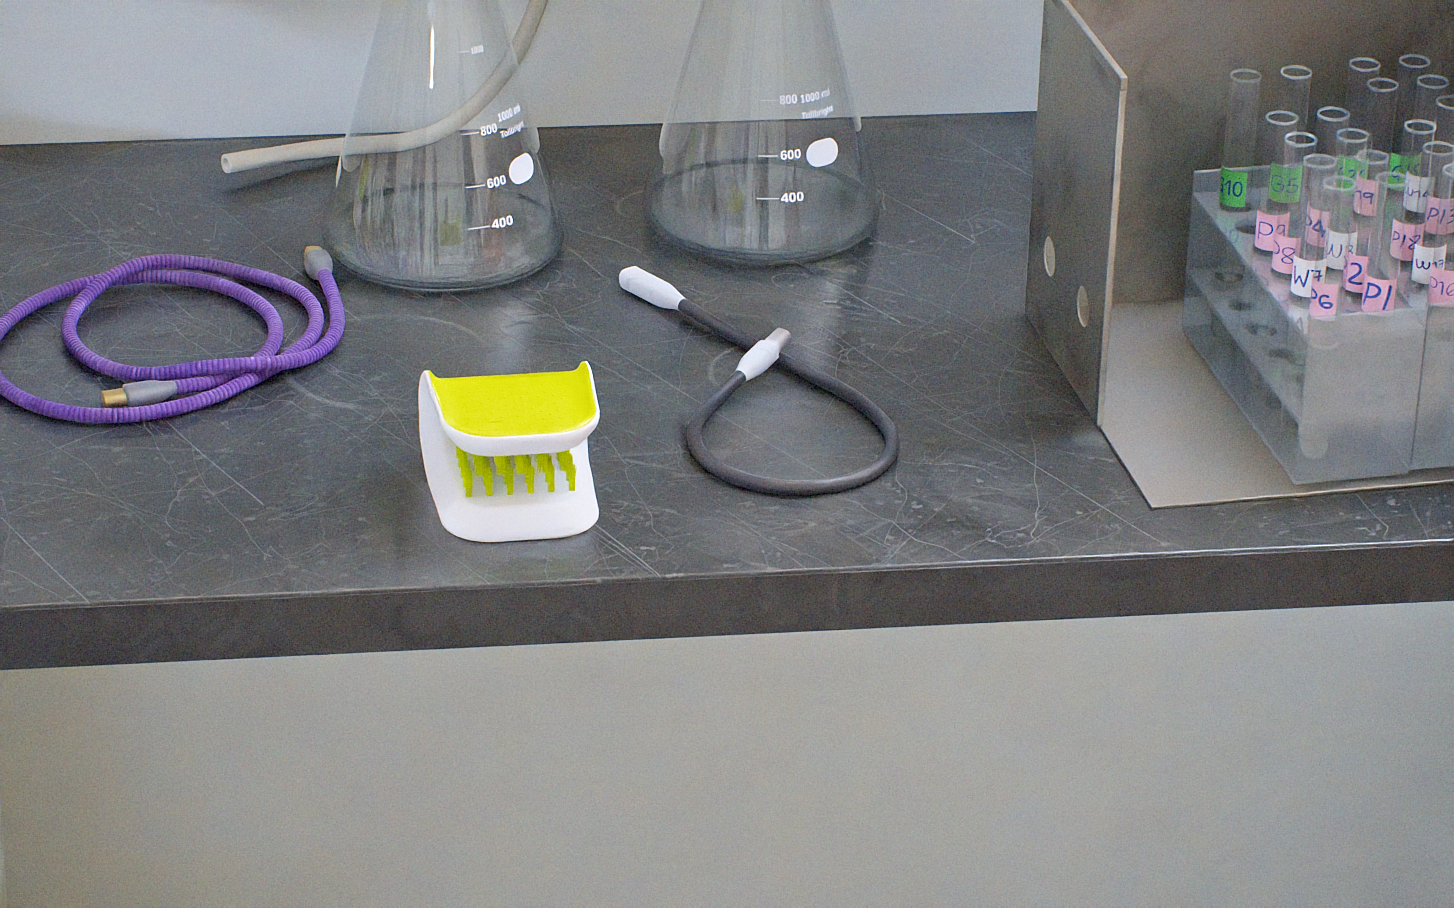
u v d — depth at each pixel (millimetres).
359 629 1975
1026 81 2478
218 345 2189
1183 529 2034
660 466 2081
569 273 2274
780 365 2174
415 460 2081
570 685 2632
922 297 2257
